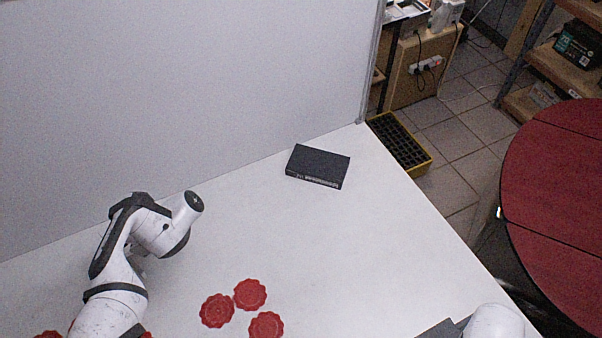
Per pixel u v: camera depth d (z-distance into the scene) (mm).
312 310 1279
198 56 1153
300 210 1491
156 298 1300
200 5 1047
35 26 904
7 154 1096
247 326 1250
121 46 1028
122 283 815
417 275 1347
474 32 3462
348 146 1667
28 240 1357
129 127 1218
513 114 2810
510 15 3139
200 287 1322
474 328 853
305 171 1541
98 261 841
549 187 1635
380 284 1329
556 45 2510
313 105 1541
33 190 1220
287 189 1544
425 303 1293
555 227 1530
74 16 926
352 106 1660
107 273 827
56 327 1248
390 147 2556
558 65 2453
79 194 1316
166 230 1001
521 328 842
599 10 2128
